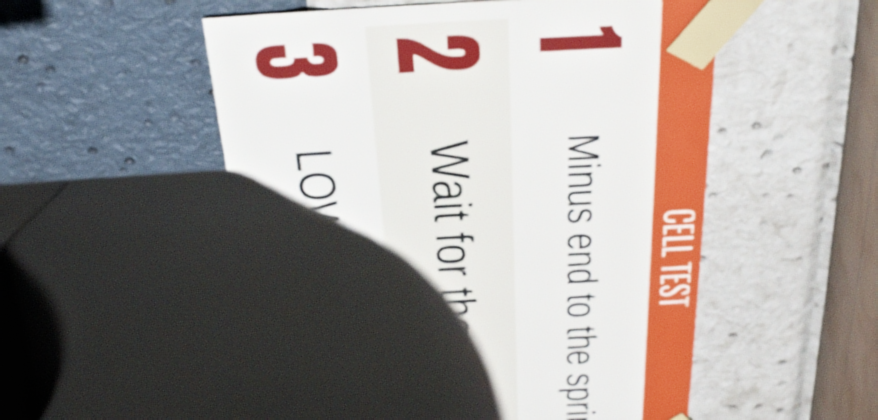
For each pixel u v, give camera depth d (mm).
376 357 95
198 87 731
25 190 142
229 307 104
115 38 713
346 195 768
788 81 735
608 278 807
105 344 99
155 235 122
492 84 730
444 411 89
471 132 747
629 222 784
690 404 871
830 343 812
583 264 801
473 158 757
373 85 729
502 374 849
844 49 728
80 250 119
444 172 762
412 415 89
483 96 734
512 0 702
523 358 842
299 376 94
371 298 104
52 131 745
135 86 730
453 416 88
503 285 808
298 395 91
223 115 736
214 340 99
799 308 828
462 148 753
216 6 704
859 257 737
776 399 870
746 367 854
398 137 748
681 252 797
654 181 768
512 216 780
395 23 708
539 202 775
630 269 804
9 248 122
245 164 754
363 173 760
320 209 773
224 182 140
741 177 771
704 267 807
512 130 747
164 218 128
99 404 92
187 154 755
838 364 795
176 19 708
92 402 92
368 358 95
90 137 748
